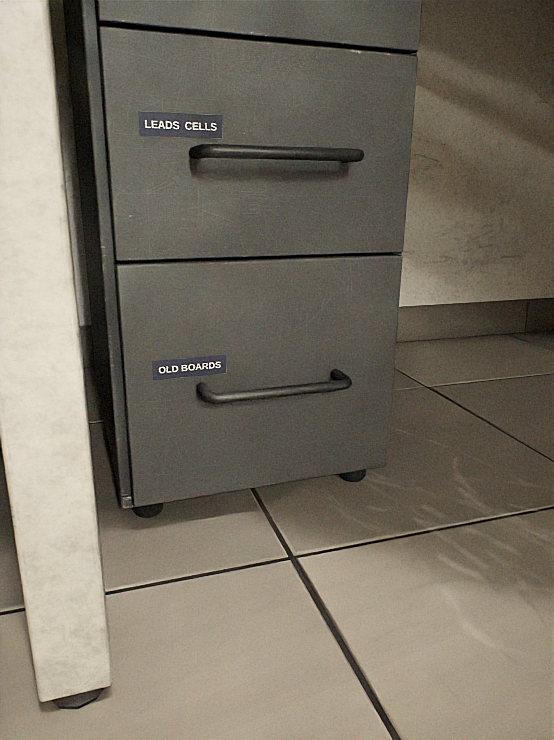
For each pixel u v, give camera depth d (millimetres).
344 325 503
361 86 447
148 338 449
